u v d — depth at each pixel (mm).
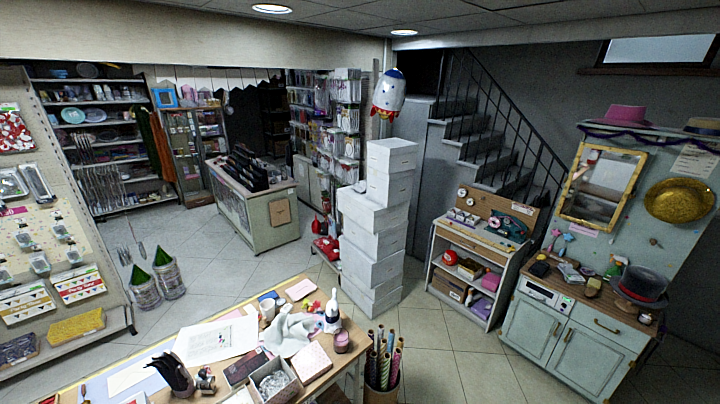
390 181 2066
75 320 2195
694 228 1601
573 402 1991
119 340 2353
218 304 2742
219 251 3547
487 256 2292
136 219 4244
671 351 2389
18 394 1947
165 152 4220
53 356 2049
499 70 3058
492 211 2439
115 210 4157
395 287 2684
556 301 1945
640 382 2136
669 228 1678
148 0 1506
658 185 1652
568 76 2623
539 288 2004
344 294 2910
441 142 2795
